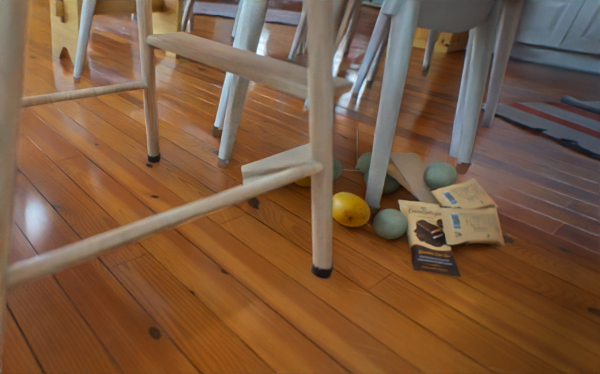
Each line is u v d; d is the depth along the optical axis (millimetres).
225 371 538
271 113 1414
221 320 612
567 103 1697
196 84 1665
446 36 2546
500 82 1345
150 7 767
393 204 931
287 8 4181
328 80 519
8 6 280
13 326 581
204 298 648
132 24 2822
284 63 657
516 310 664
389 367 557
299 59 2159
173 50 750
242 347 572
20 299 625
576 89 1947
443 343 598
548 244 829
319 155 578
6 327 579
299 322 617
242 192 503
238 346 573
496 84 1352
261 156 1111
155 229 436
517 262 773
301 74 603
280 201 915
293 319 621
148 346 565
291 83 568
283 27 3085
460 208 772
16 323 592
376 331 610
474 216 777
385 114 792
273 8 4079
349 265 738
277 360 557
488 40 939
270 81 595
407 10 728
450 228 761
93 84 1586
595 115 1589
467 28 852
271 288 676
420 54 2475
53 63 1821
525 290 707
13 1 280
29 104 752
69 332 577
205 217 844
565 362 581
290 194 944
